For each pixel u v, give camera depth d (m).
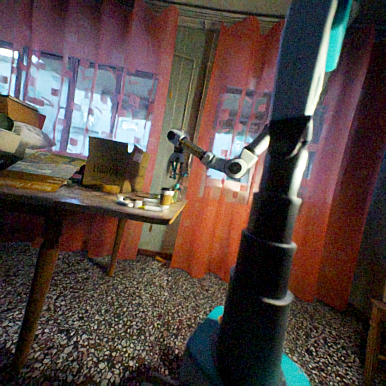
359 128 1.370
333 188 1.300
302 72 0.363
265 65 1.336
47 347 0.733
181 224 1.396
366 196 1.301
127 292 1.086
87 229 1.472
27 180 0.651
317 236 1.308
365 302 1.293
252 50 1.336
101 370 0.680
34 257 1.321
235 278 0.435
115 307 0.961
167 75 1.374
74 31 1.375
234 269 0.469
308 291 1.318
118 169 0.969
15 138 0.917
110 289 1.090
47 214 0.620
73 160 0.813
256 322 0.375
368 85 1.372
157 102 1.365
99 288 1.085
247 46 1.306
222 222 1.447
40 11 1.389
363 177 1.315
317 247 1.307
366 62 1.279
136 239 1.424
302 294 1.333
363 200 1.305
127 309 0.960
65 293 1.012
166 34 1.345
